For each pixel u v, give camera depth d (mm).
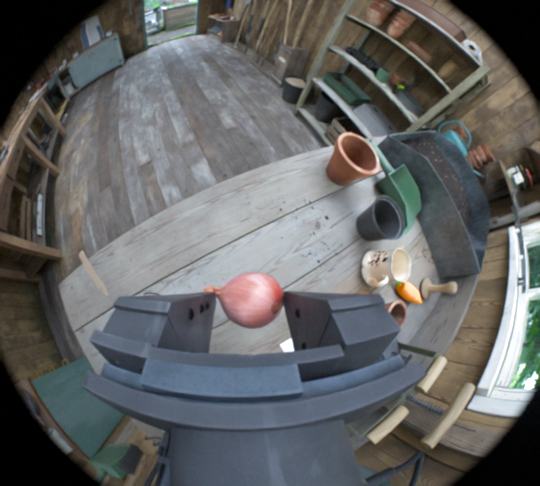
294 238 364
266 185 372
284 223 365
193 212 328
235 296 121
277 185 378
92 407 303
